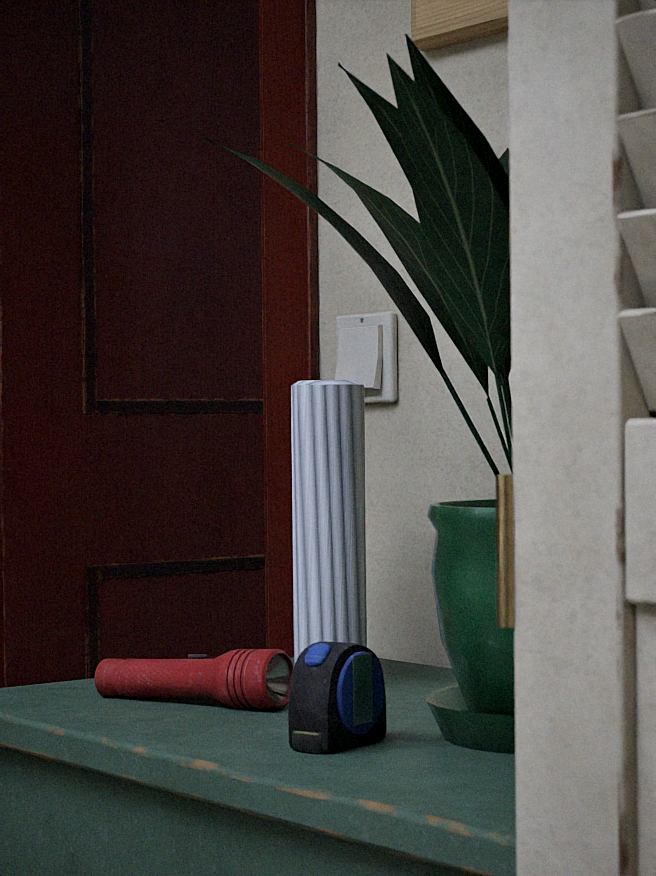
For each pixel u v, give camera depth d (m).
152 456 2.773
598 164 0.814
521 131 0.851
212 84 2.834
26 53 2.652
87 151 2.705
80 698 1.447
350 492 1.498
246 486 2.871
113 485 2.735
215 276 2.837
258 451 2.883
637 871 0.813
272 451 1.817
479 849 0.963
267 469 1.824
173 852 1.225
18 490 2.646
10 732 1.362
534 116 0.845
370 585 1.720
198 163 2.819
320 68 1.768
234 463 2.858
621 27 0.801
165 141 2.786
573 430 0.828
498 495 0.860
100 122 2.722
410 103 1.102
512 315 0.858
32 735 1.336
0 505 2.636
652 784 0.805
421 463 1.660
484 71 1.588
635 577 0.800
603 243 0.812
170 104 2.791
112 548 2.734
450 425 1.629
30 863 1.378
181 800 1.216
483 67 1.589
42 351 2.668
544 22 0.839
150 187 2.771
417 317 1.304
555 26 0.833
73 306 2.696
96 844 1.303
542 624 0.845
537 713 0.849
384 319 1.684
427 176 1.140
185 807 1.213
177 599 2.799
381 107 1.161
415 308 1.311
